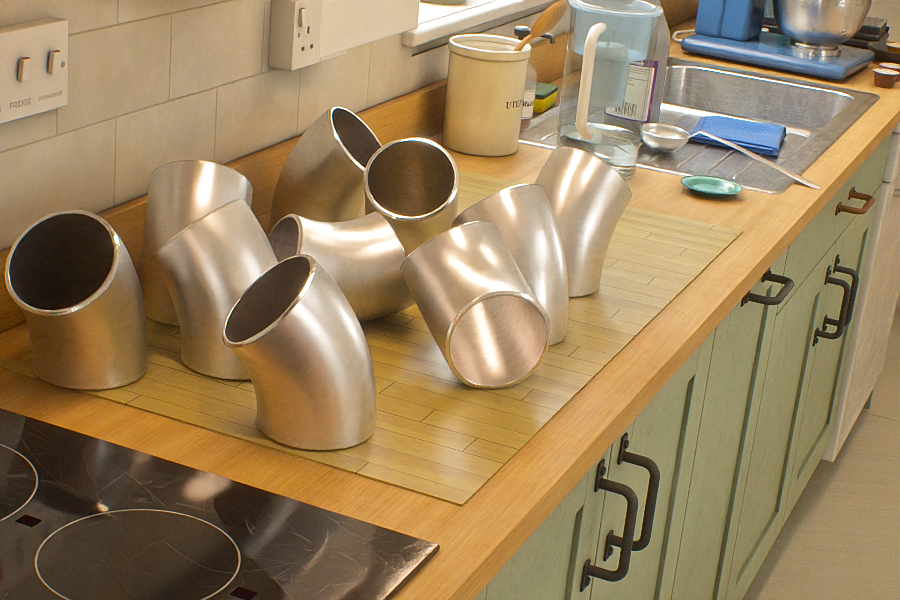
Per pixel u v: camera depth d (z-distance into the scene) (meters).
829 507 3.373
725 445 2.240
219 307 1.480
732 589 2.553
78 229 1.456
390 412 1.470
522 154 2.393
